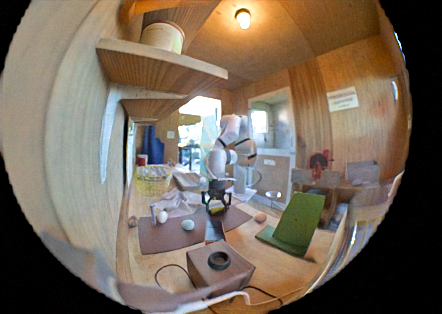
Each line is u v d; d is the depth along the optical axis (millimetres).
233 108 2697
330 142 987
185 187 654
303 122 1353
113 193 237
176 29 245
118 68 157
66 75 62
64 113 67
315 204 180
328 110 1054
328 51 993
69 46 54
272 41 1127
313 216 170
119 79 194
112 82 204
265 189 1692
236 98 2642
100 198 141
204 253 157
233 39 1186
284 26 882
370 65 477
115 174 290
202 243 257
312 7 557
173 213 418
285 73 1643
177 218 387
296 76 1476
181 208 462
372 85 496
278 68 1652
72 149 81
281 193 1429
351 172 546
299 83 1435
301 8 620
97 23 86
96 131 157
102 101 176
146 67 163
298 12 672
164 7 201
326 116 1074
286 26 875
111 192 220
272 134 3464
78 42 66
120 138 391
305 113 1338
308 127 1281
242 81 2221
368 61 493
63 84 60
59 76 52
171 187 710
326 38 818
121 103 359
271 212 1357
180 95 286
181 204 480
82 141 106
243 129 840
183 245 241
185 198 534
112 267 56
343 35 644
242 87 2503
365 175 388
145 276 95
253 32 1048
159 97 261
